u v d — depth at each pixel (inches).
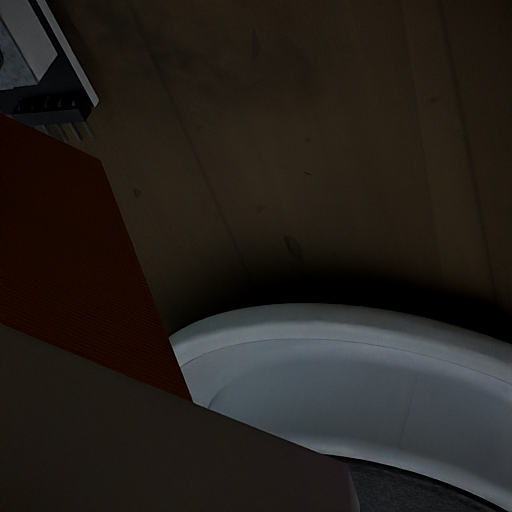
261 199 6.39
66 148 2.95
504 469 6.37
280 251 6.73
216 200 6.53
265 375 7.12
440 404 6.51
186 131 6.13
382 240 6.32
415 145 5.63
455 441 6.38
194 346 7.01
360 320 6.27
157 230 6.97
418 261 6.37
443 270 6.35
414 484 6.39
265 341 7.09
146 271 7.39
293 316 6.46
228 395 7.37
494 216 5.85
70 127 6.08
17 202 2.26
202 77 5.74
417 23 4.99
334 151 5.86
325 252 6.59
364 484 6.58
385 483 6.48
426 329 6.16
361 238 6.37
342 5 5.05
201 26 5.45
